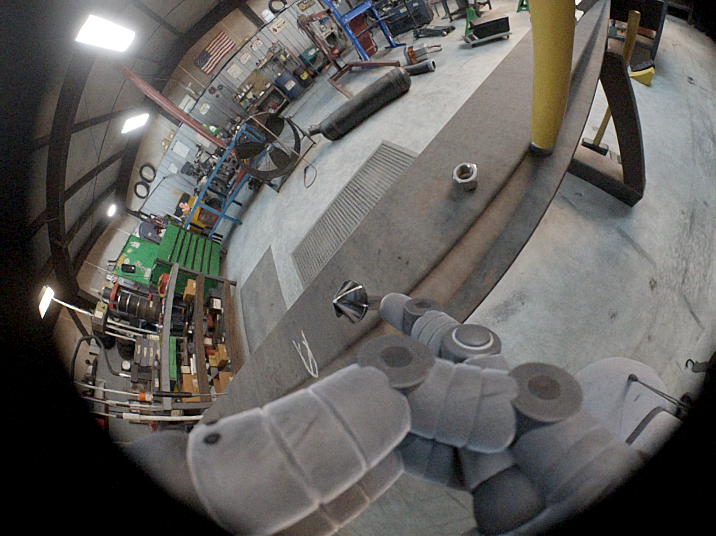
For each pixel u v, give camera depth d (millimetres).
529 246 793
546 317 612
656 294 329
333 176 1894
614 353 356
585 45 162
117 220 2742
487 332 67
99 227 1925
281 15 3921
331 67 5014
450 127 223
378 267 185
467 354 58
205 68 3487
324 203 1761
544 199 134
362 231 217
